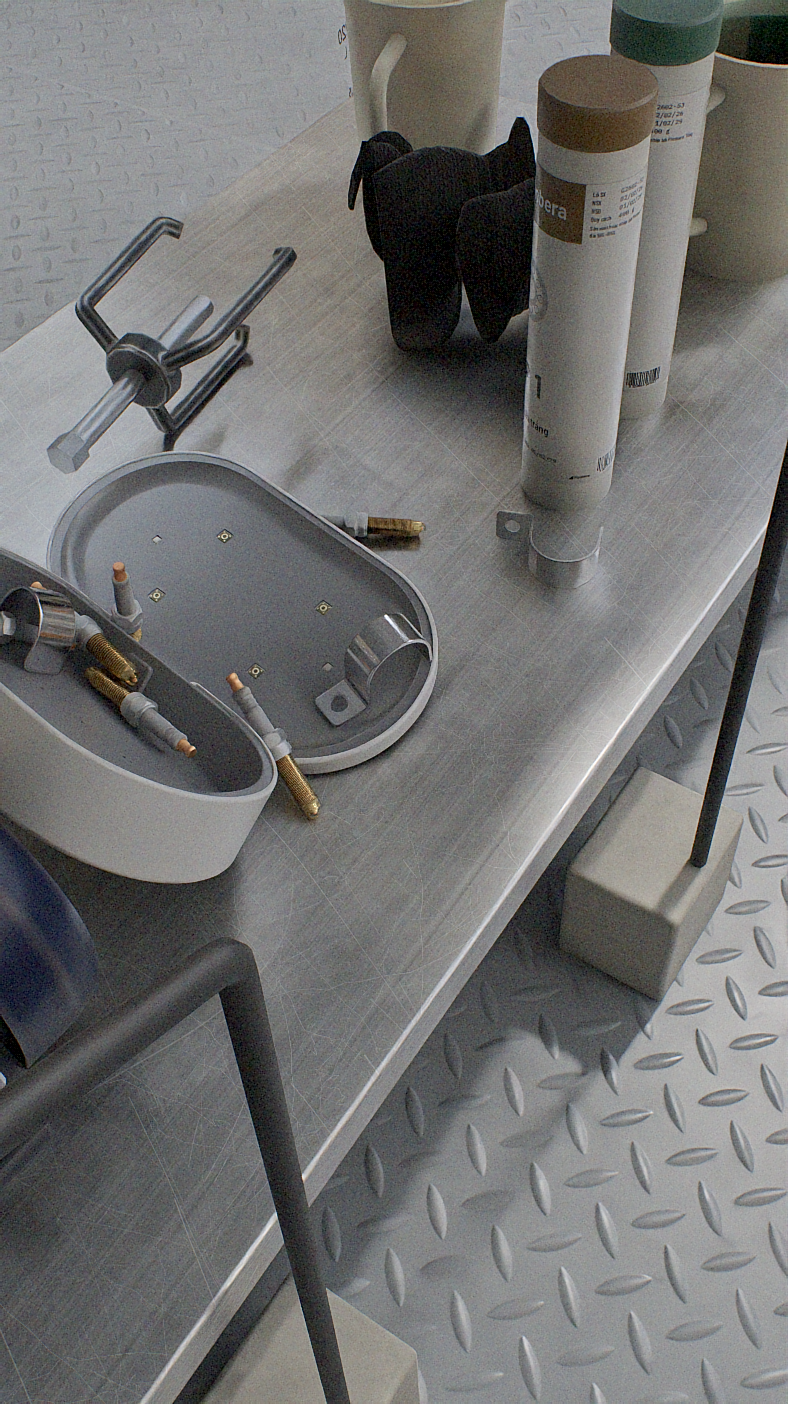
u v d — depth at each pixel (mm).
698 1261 734
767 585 615
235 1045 317
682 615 735
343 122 1087
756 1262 733
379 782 670
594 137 620
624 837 801
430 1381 700
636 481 805
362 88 947
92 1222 537
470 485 807
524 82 1580
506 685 707
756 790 930
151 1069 577
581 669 713
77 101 1583
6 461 834
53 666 663
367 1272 735
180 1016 273
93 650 671
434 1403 693
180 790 555
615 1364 703
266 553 733
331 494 806
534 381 738
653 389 830
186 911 626
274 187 1028
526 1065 808
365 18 900
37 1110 241
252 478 752
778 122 842
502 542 775
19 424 856
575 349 707
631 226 663
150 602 718
